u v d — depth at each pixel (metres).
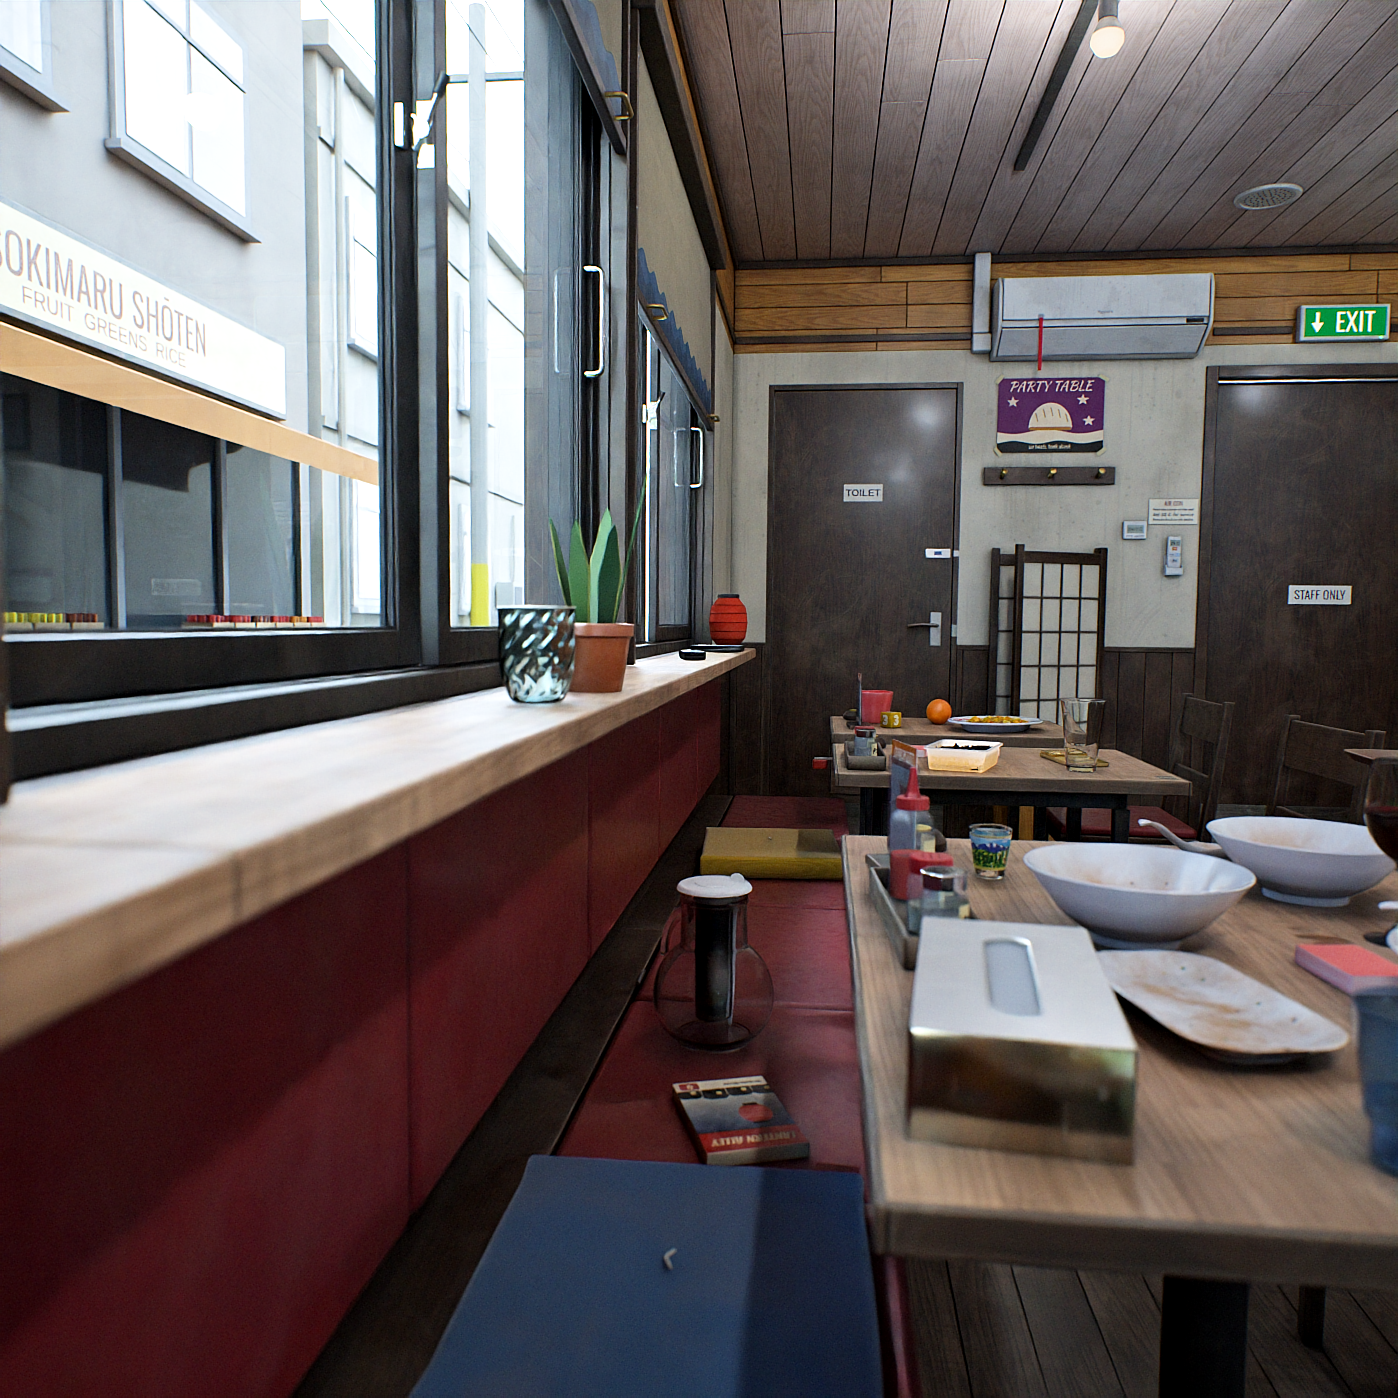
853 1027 1.532
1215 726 3.000
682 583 3.318
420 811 0.582
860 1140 1.197
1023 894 1.221
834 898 2.248
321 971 0.718
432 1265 0.965
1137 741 4.424
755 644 4.566
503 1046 1.141
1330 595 4.360
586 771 1.525
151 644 0.734
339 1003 0.746
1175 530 4.353
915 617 4.491
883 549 4.487
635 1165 1.039
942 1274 1.663
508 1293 0.839
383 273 1.136
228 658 0.830
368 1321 0.887
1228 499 4.380
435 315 1.164
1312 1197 0.578
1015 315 4.161
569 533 1.828
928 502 4.454
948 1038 0.627
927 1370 1.449
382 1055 0.822
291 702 0.836
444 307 1.186
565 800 1.402
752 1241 0.913
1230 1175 0.600
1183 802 4.419
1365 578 4.341
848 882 1.268
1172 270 4.288
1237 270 4.261
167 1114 0.549
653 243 2.246
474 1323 0.803
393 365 1.142
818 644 4.544
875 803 2.646
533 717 0.950
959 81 2.958
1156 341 4.182
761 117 3.180
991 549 4.438
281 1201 0.669
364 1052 0.789
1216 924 1.105
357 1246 0.782
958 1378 1.434
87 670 0.670
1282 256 4.239
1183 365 4.307
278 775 0.586
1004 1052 0.620
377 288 1.138
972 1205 0.567
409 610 1.190
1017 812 3.396
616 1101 1.288
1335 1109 0.683
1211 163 3.466
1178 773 3.264
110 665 0.692
